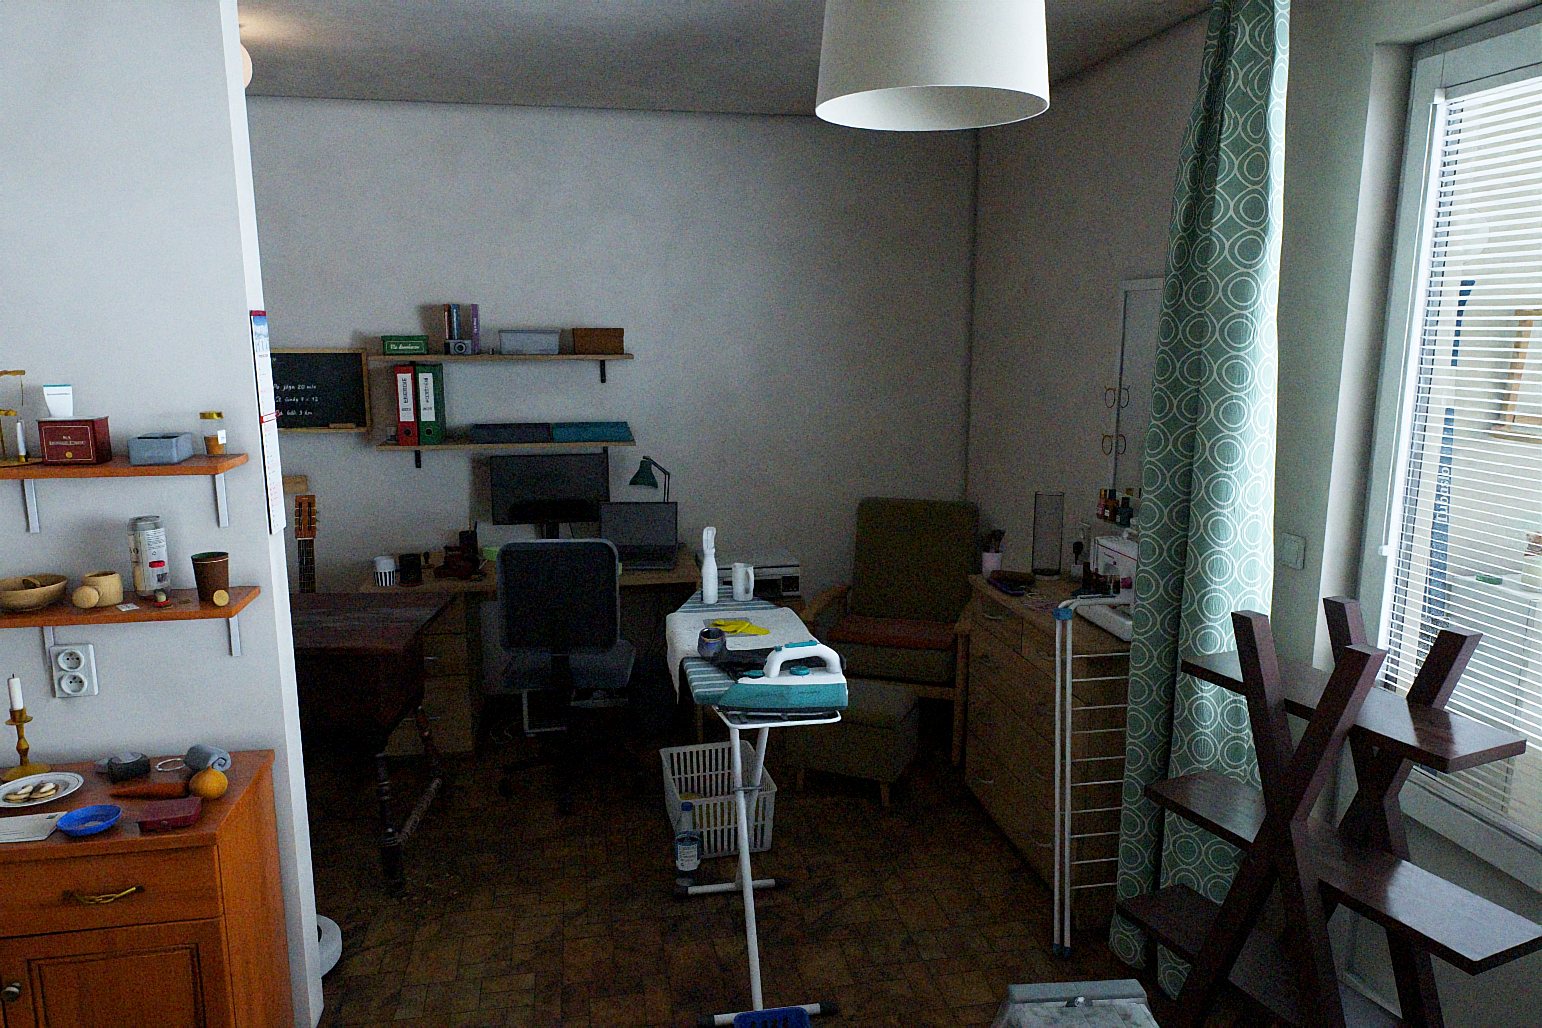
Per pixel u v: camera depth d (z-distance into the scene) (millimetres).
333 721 3247
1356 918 2738
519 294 4553
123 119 2115
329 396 4478
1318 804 2793
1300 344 2715
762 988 2817
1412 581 2489
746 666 2580
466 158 4416
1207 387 2430
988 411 4773
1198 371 2571
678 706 4567
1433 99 2335
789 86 4050
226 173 2165
